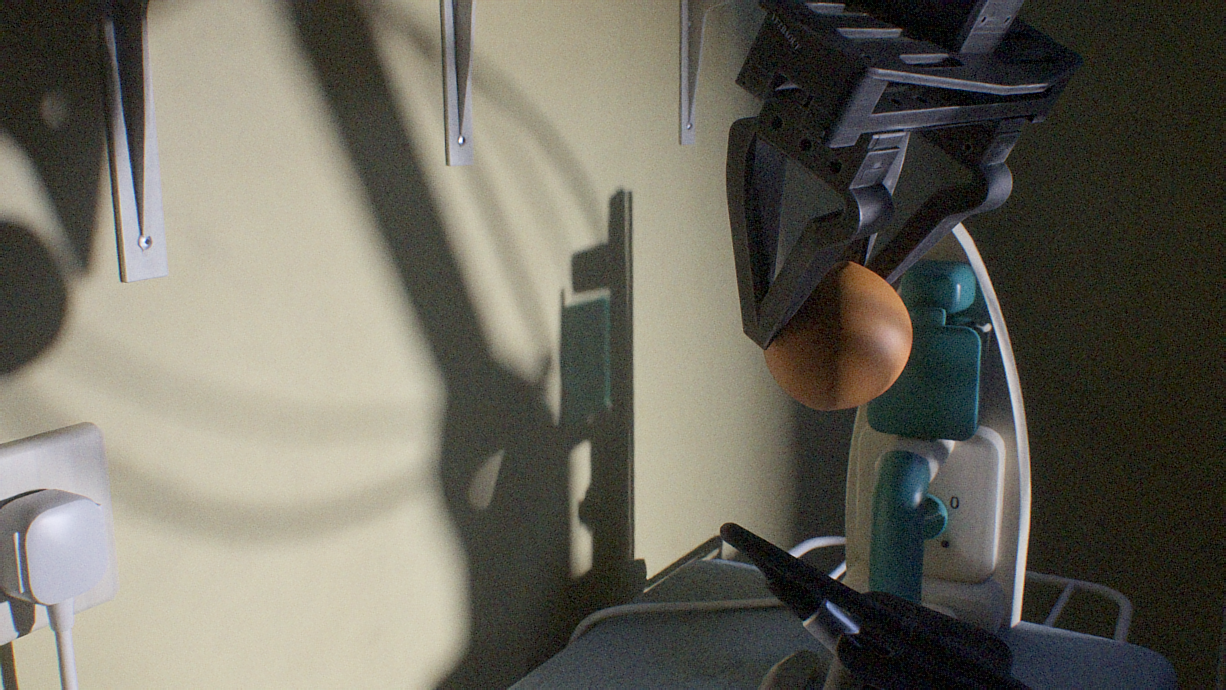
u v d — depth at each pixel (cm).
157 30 52.1
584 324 83.8
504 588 78.7
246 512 59.1
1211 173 136.3
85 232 50.1
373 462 66.7
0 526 46.2
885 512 68.6
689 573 88.5
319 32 60.1
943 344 72.3
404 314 67.6
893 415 74.4
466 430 73.5
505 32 73.0
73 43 48.8
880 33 35.8
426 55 67.1
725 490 106.3
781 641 77.5
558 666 74.4
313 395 62.2
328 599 64.7
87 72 49.5
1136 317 143.1
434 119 68.2
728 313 103.3
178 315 54.5
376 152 64.5
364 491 66.3
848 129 33.4
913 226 43.4
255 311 58.4
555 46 77.6
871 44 33.9
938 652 33.4
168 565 55.4
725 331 103.1
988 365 76.6
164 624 55.6
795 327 41.1
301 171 60.0
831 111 32.8
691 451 99.8
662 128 90.4
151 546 54.5
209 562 57.5
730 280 103.0
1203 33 134.3
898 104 35.8
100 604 52.5
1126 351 144.4
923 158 145.1
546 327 79.9
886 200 36.5
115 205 51.2
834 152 35.6
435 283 69.7
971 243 76.9
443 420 71.5
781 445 116.1
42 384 49.1
